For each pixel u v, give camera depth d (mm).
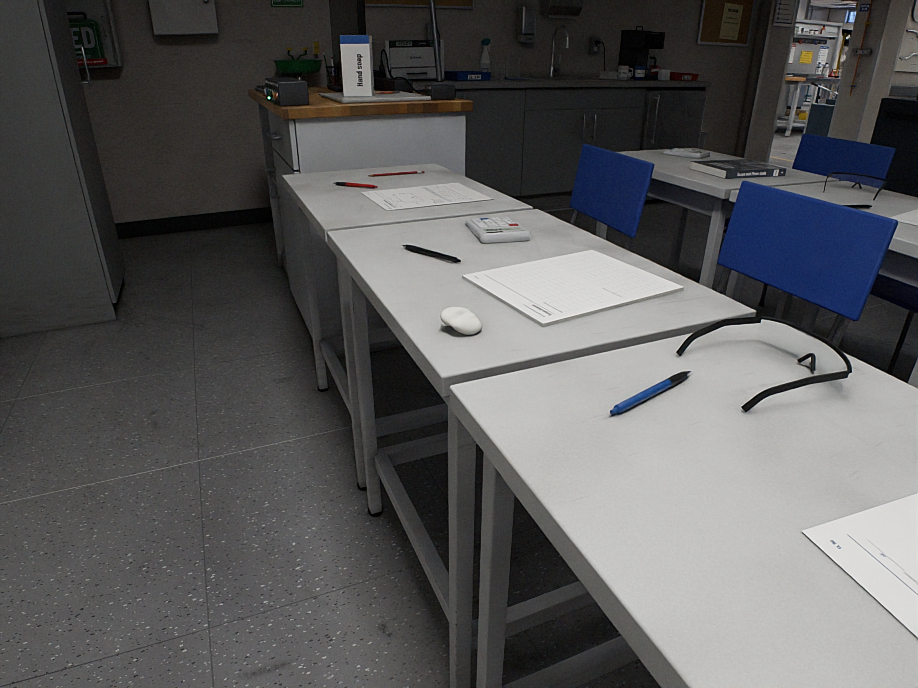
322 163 1945
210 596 1272
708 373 681
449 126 2062
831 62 9403
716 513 473
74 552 1374
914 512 466
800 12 12494
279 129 2091
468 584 897
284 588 1297
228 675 1105
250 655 1145
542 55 4340
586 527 460
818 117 6669
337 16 2575
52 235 2347
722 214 1691
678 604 394
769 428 580
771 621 380
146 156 3603
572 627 1210
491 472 665
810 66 9274
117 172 3575
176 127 3603
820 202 1252
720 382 662
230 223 3977
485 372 695
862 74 5719
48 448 1741
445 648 1167
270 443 1781
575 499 490
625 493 496
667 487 502
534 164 4056
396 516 1506
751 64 5114
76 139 2269
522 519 1498
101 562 1349
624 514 473
